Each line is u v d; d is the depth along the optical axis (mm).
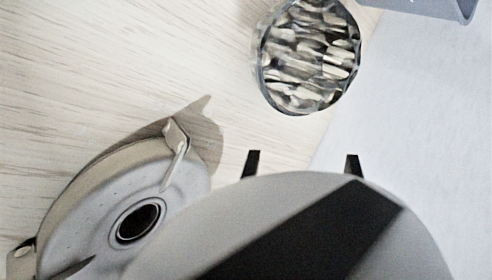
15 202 150
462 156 237
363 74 349
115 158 166
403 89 306
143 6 184
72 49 161
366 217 52
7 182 148
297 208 54
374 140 287
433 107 276
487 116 246
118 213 159
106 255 157
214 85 222
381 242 52
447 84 283
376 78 334
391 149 272
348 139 304
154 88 192
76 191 151
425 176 242
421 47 328
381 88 322
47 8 153
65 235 140
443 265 58
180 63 203
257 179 64
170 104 200
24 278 136
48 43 154
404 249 53
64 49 159
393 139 277
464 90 270
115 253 160
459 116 258
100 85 171
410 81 308
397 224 58
